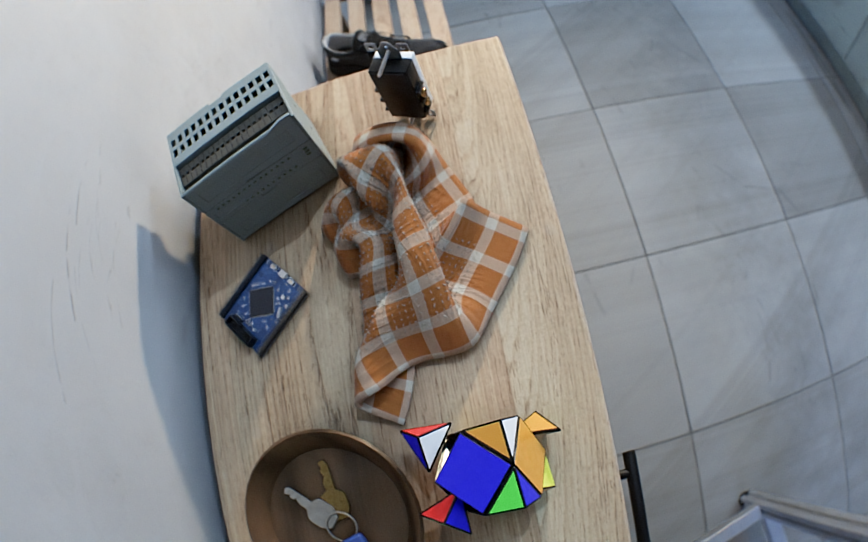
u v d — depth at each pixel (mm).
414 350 361
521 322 366
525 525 318
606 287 1158
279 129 344
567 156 1282
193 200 350
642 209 1201
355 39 908
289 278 408
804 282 1057
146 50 397
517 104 426
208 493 366
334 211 386
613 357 1104
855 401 923
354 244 375
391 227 394
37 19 231
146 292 363
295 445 349
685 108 1269
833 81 1210
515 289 375
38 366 222
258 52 700
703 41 1334
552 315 363
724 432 992
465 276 379
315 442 349
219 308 415
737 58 1295
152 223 390
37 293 235
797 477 906
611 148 1268
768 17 1330
